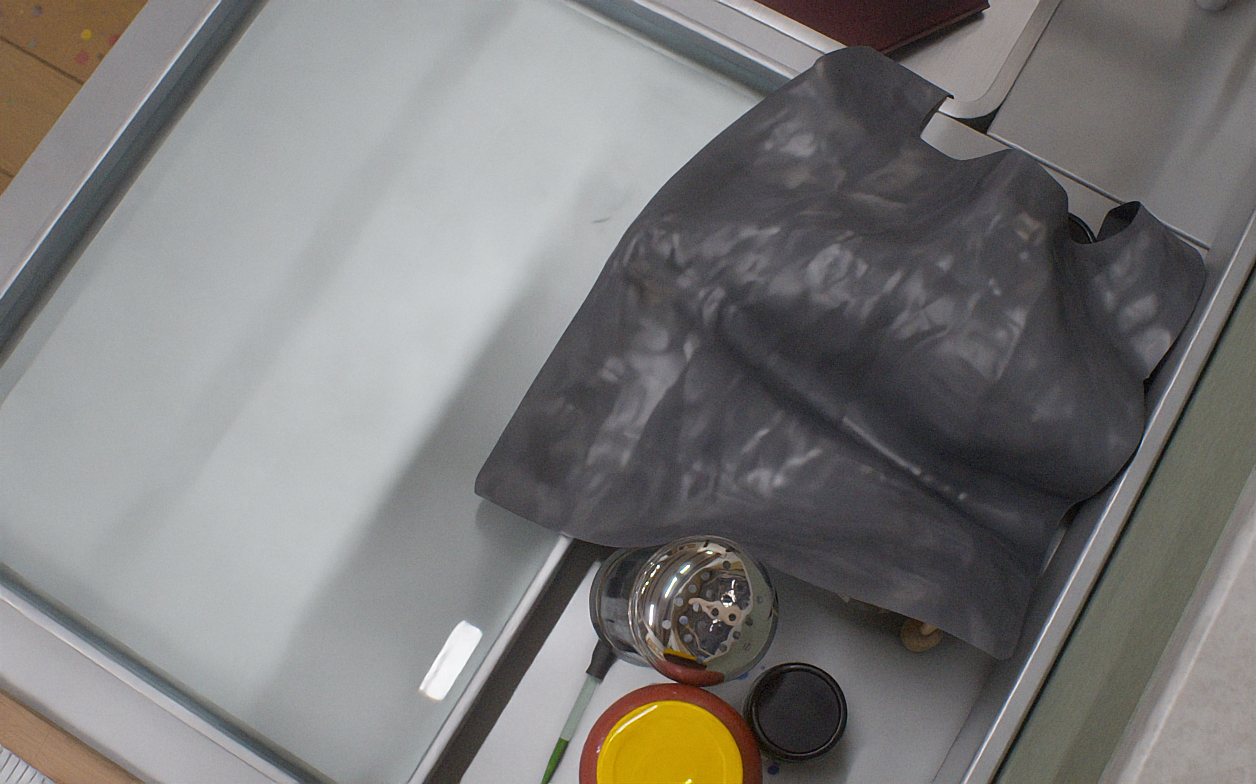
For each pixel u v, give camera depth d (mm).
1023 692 727
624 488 800
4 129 1917
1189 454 709
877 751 808
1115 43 926
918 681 818
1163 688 526
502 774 811
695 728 656
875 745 809
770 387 830
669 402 810
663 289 830
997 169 804
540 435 820
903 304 782
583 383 821
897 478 797
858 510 778
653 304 821
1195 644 526
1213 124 908
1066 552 791
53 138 932
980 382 769
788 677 758
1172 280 809
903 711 813
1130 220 879
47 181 923
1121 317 811
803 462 806
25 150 1907
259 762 768
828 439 813
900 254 794
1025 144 908
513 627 784
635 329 817
